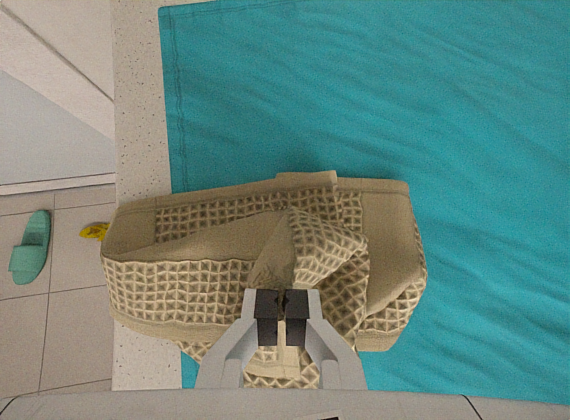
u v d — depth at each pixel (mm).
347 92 254
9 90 619
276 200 227
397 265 202
